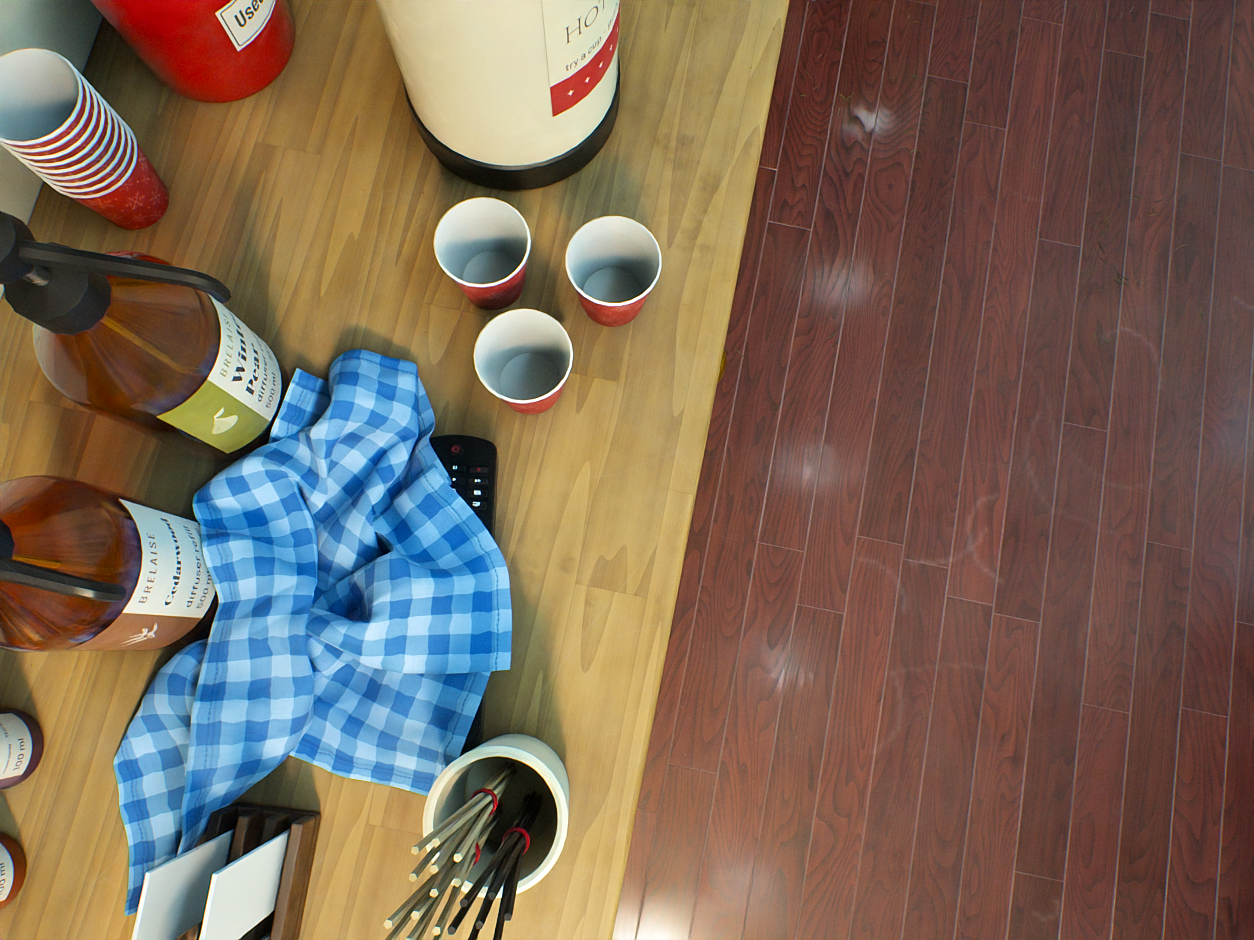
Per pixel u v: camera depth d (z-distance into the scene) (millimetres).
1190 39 1620
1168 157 1573
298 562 508
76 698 517
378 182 585
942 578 1416
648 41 611
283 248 574
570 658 531
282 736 487
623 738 523
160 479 543
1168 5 1632
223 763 468
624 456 556
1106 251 1534
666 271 580
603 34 486
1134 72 1603
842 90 1575
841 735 1365
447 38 443
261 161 585
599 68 509
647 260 543
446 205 583
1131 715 1386
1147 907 1333
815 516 1428
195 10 506
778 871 1324
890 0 1614
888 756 1361
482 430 556
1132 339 1505
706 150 597
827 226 1525
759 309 1492
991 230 1534
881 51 1593
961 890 1328
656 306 575
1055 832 1349
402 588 479
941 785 1356
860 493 1438
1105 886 1336
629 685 529
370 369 533
